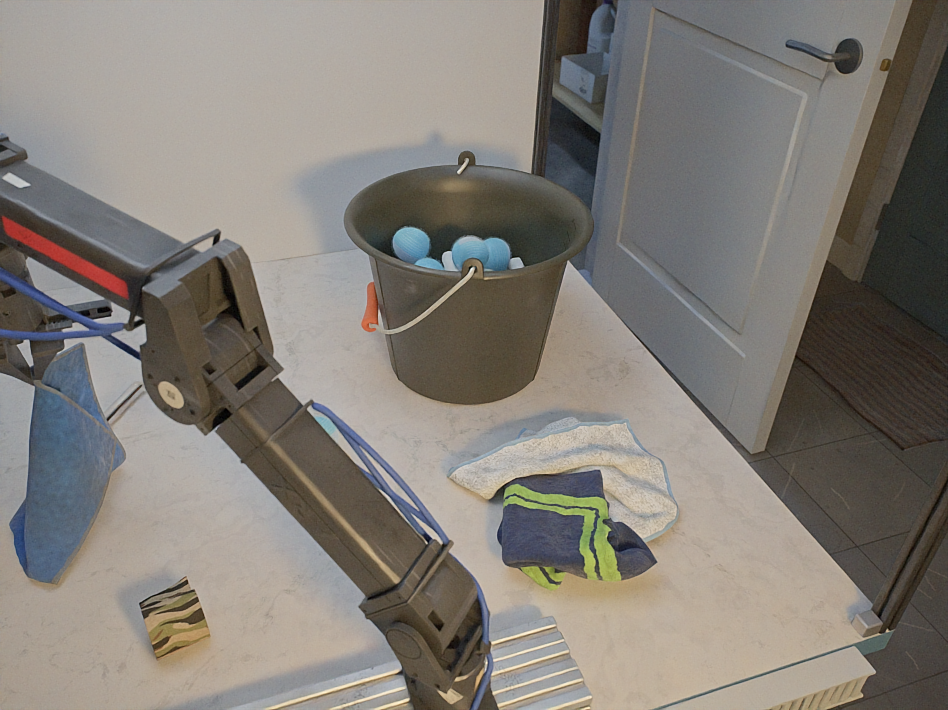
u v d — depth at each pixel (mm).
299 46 1219
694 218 2085
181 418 611
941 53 2348
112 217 608
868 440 2122
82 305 786
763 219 1842
